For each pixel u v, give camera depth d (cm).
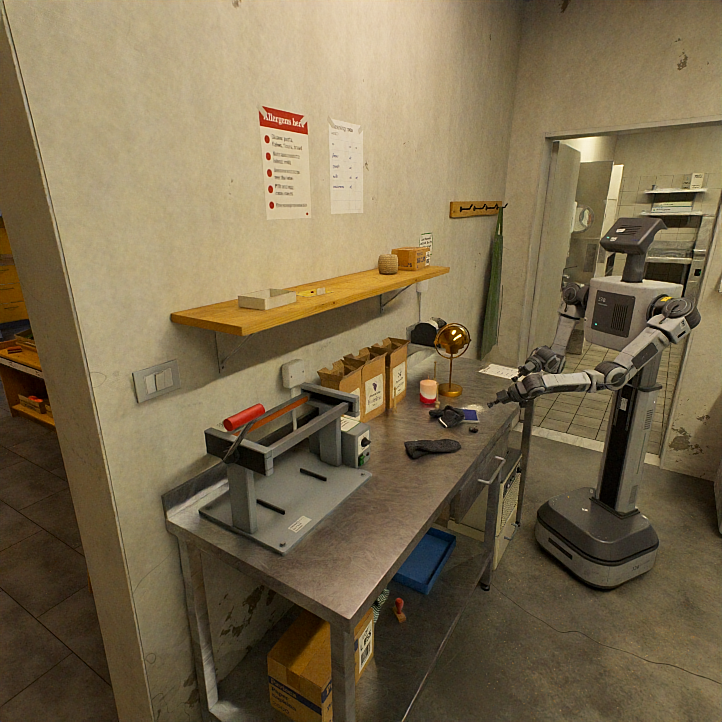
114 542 118.5
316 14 142.3
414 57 192.7
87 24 92.1
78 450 115.3
